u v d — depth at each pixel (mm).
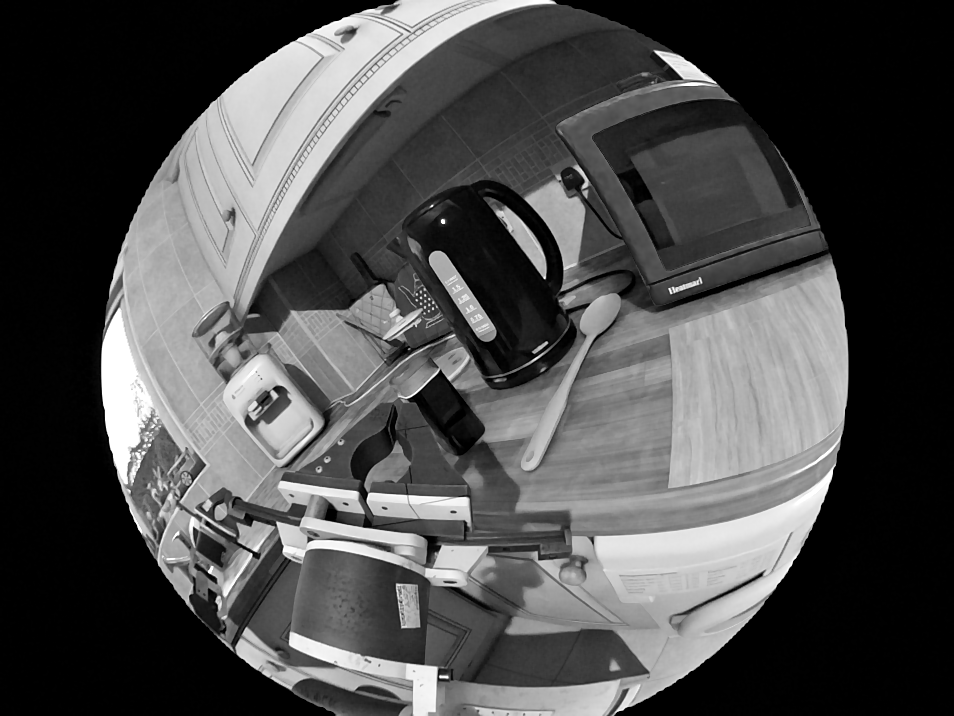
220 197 601
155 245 706
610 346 398
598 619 563
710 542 188
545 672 689
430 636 691
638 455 240
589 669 617
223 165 521
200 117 383
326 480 133
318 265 1136
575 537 317
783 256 228
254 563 462
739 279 311
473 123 656
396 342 1099
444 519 133
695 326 312
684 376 270
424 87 468
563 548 124
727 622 284
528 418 384
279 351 1152
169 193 714
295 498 132
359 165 693
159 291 750
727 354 247
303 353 1158
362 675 494
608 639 697
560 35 364
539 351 435
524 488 292
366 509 136
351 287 1196
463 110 639
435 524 131
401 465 474
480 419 451
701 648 387
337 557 99
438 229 383
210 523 339
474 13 191
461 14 196
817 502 96
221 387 940
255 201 557
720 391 224
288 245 864
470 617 806
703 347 279
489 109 617
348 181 748
